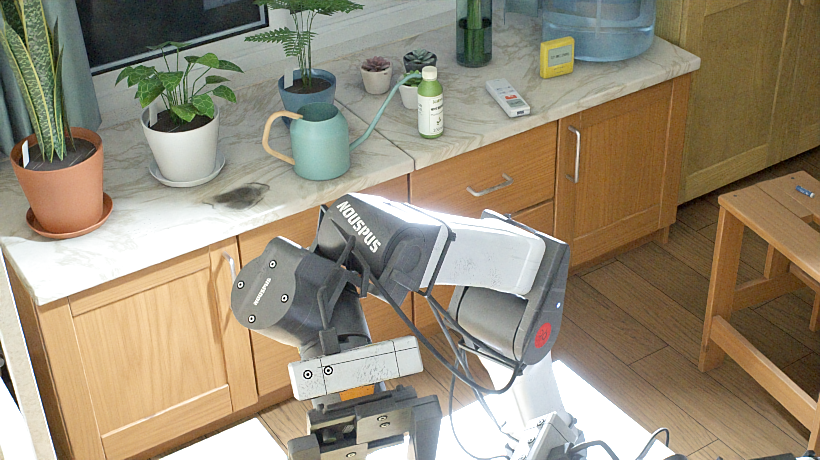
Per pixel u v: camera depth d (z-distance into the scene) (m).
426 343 0.930
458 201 2.627
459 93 2.697
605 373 2.730
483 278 1.062
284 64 2.837
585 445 0.746
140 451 2.452
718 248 2.532
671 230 3.197
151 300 2.302
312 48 2.892
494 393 1.005
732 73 3.060
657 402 2.644
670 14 2.901
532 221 2.789
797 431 2.553
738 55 3.040
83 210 2.246
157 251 2.220
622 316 2.900
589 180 2.841
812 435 2.393
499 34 2.949
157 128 2.368
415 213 0.983
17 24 2.112
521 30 2.964
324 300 0.896
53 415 2.408
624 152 2.864
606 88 2.697
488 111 2.623
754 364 2.531
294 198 2.353
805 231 2.365
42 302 2.132
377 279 0.930
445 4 3.052
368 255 0.924
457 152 2.521
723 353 2.716
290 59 2.858
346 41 2.932
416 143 2.517
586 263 3.051
